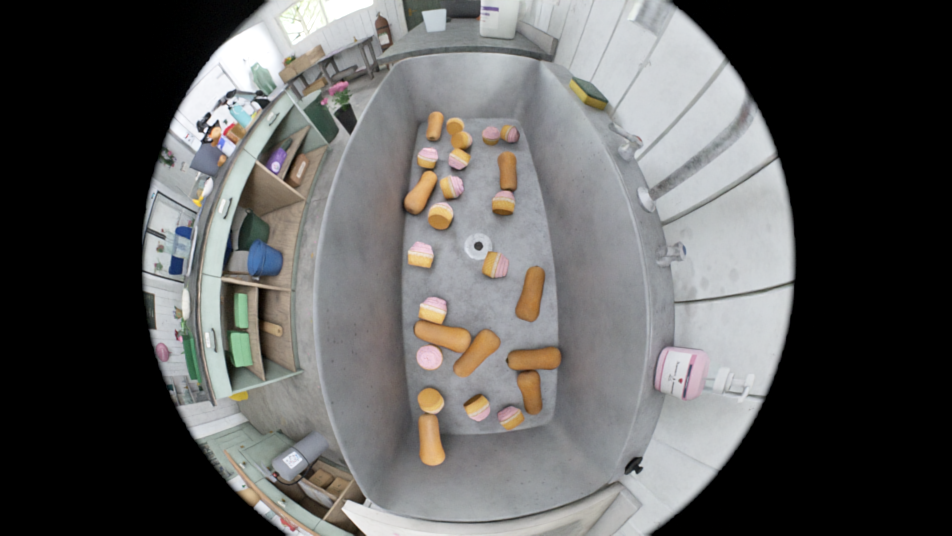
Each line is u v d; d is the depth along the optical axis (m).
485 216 0.482
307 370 0.910
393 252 0.405
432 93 0.454
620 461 0.108
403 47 0.358
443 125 0.563
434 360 0.356
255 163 0.520
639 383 0.150
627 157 0.215
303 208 1.086
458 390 0.387
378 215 0.337
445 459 0.257
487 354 0.362
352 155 0.234
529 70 0.359
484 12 0.258
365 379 0.235
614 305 0.238
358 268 0.268
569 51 0.264
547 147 0.421
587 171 0.286
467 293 0.439
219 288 0.327
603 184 0.250
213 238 0.290
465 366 0.356
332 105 1.591
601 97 0.228
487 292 0.440
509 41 0.371
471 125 0.563
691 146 0.095
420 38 0.393
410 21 1.058
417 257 0.398
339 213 0.220
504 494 0.147
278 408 0.762
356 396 0.200
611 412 0.183
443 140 0.544
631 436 0.122
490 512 0.105
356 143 0.238
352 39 1.033
